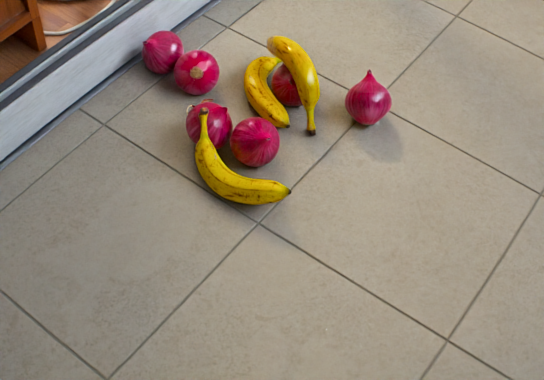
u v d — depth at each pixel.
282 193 0.981
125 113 1.128
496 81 1.217
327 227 1.011
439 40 1.275
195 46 1.233
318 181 1.061
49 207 1.009
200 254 0.974
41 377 0.850
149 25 1.191
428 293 0.952
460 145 1.119
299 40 1.254
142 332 0.897
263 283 0.951
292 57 1.077
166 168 1.063
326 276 0.962
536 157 1.112
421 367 0.885
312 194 1.046
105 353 0.876
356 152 1.099
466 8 1.341
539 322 0.930
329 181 1.062
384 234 1.008
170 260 0.966
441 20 1.312
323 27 1.280
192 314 0.917
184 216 1.011
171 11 1.222
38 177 1.042
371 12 1.314
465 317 0.931
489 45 1.276
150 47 1.136
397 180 1.069
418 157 1.099
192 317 0.915
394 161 1.092
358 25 1.288
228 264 0.966
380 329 0.916
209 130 1.039
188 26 1.265
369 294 0.948
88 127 1.107
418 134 1.129
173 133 1.106
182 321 0.910
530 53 1.273
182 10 1.247
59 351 0.873
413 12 1.322
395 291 0.952
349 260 0.979
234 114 1.137
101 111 1.129
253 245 0.987
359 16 1.305
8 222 0.989
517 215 1.039
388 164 1.088
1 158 1.048
